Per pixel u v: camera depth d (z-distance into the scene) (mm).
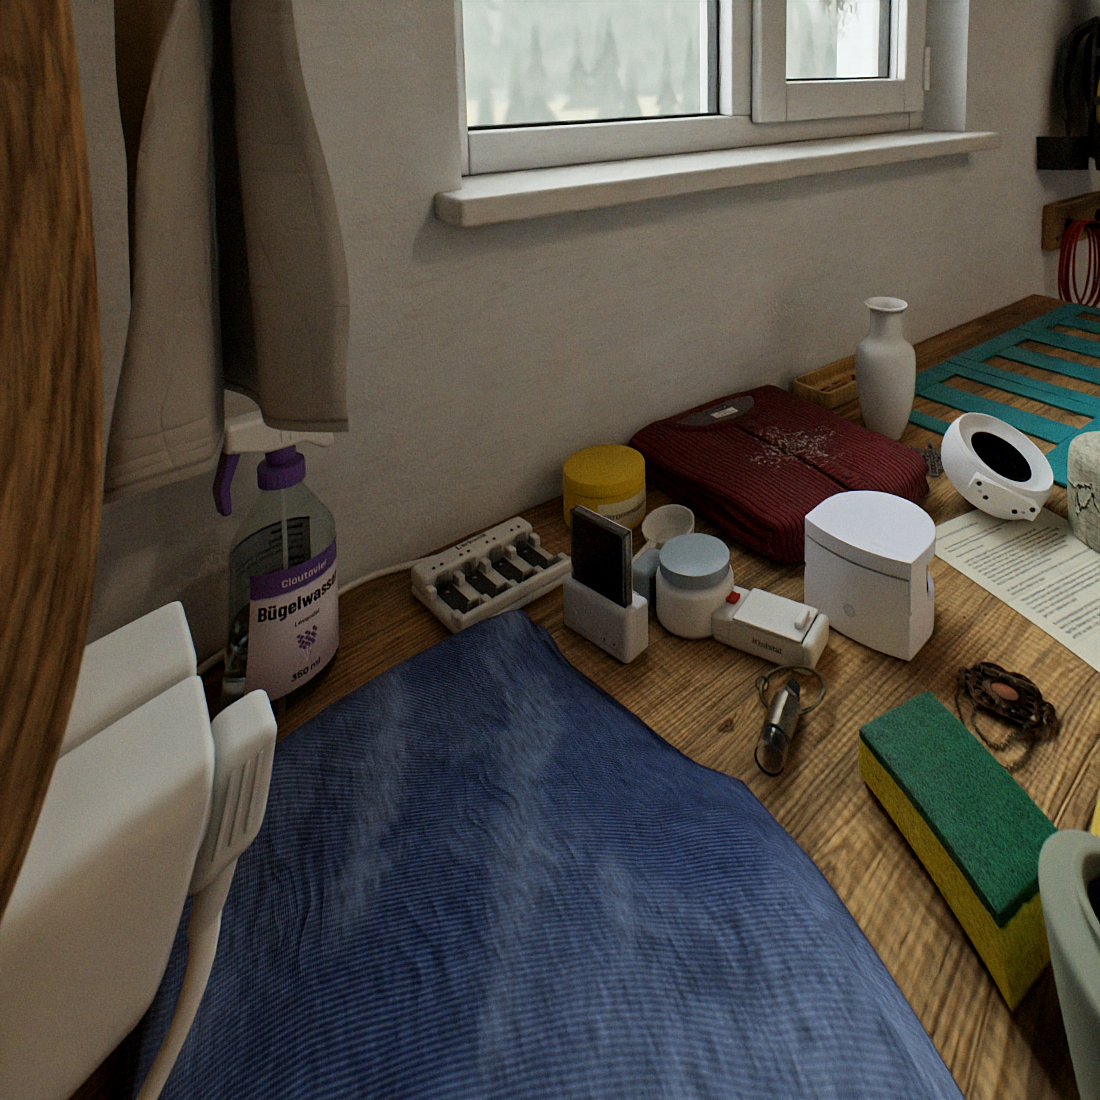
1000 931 470
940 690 629
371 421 768
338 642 662
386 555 788
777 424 975
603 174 915
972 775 529
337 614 658
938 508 883
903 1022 447
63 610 269
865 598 669
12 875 278
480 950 466
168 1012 488
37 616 266
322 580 633
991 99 1535
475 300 832
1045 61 1675
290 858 515
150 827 337
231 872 384
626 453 889
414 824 519
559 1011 446
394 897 490
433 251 797
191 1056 473
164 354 355
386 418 778
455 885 490
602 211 933
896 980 475
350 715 569
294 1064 455
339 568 758
